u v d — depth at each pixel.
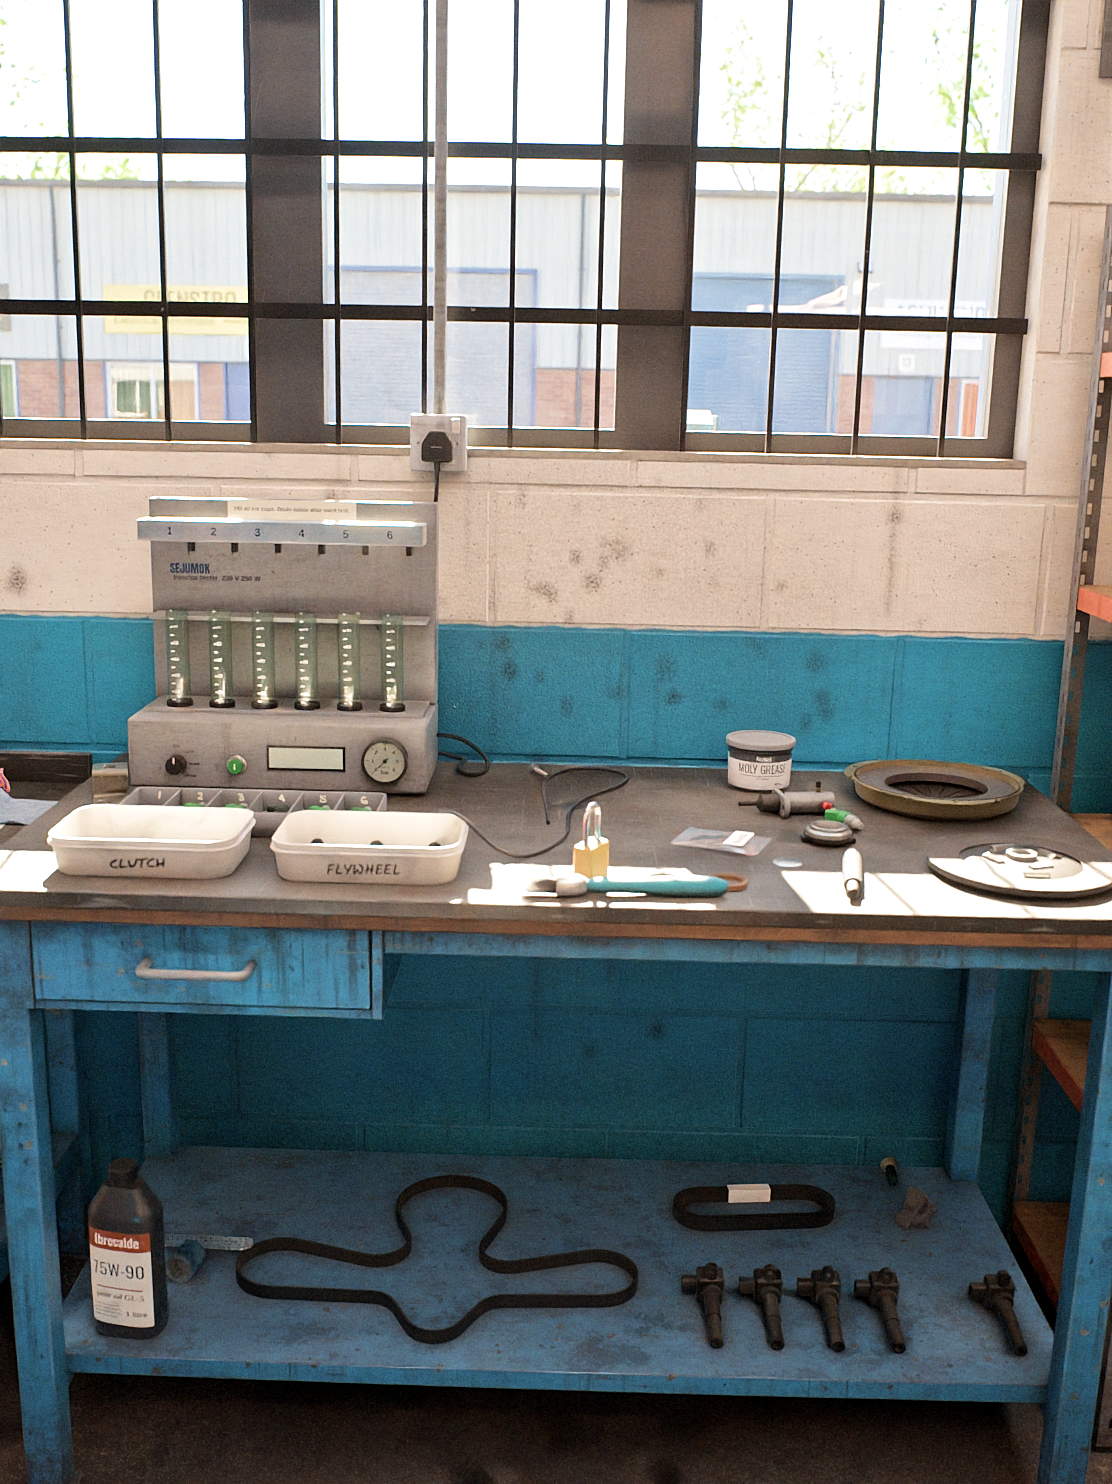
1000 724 2.409
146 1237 1.971
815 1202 2.396
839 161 2.255
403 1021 2.550
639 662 2.399
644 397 2.376
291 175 2.311
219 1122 2.602
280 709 2.221
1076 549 2.300
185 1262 2.132
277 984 1.787
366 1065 2.570
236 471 2.343
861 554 2.352
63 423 2.406
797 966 2.512
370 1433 2.121
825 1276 2.095
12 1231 1.874
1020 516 2.333
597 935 1.734
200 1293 2.117
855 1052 2.545
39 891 1.737
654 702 2.413
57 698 2.434
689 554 2.358
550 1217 2.340
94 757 2.456
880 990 2.519
